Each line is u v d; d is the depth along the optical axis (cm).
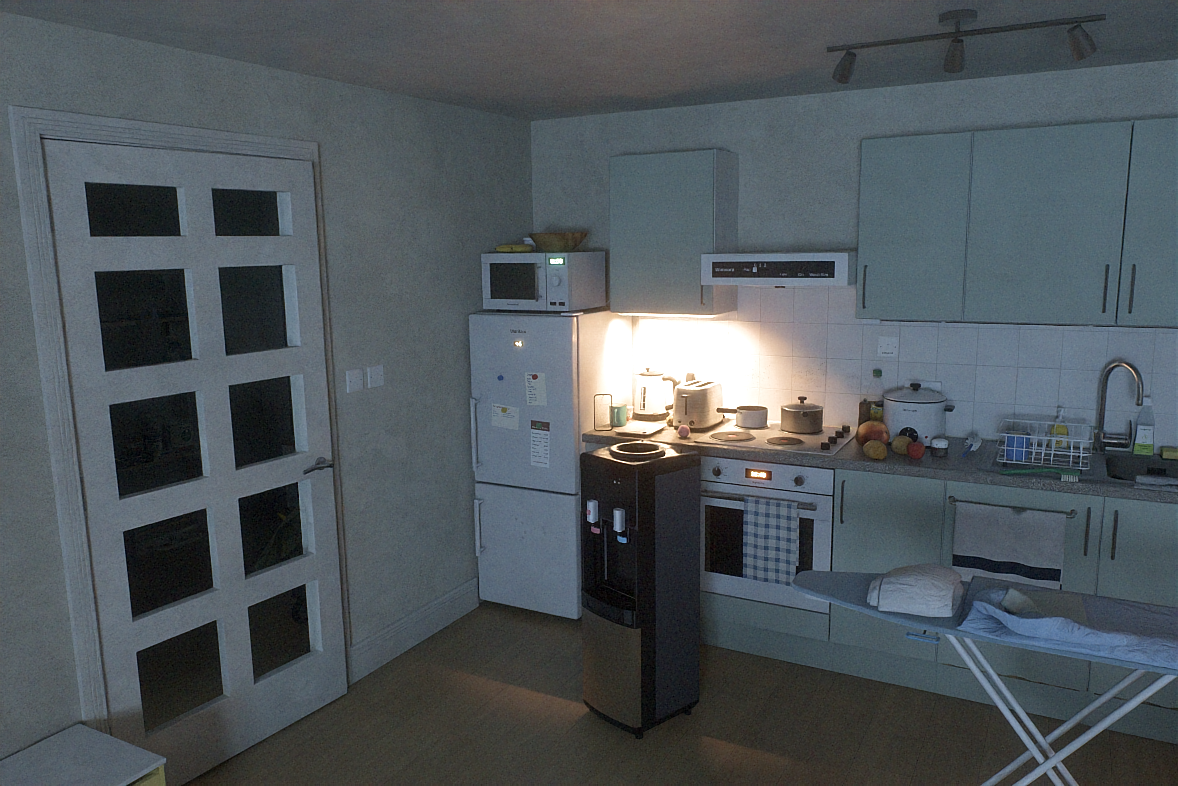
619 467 303.5
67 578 253.6
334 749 313.1
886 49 293.6
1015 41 284.9
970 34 247.2
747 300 408.8
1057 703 324.0
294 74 314.7
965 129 355.0
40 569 248.0
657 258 393.3
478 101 385.4
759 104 392.7
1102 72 330.1
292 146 313.7
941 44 287.4
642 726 313.8
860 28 263.7
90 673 261.1
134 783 245.3
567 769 298.8
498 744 314.5
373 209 354.4
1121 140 304.0
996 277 329.2
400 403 376.7
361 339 353.4
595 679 324.0
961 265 334.3
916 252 341.2
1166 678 194.5
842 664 361.2
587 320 396.2
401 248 370.5
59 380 247.4
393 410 373.1
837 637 353.7
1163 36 281.3
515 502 413.4
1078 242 314.8
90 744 246.2
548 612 414.3
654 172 387.6
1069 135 311.1
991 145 323.2
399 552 382.8
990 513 312.1
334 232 336.7
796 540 351.7
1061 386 352.5
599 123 431.2
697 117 407.2
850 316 387.6
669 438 380.8
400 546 383.1
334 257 337.6
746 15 246.3
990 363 363.6
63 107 244.8
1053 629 192.7
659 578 309.5
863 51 296.1
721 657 377.4
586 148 436.7
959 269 334.9
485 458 417.8
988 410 366.8
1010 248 325.5
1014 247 324.8
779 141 391.1
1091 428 329.0
